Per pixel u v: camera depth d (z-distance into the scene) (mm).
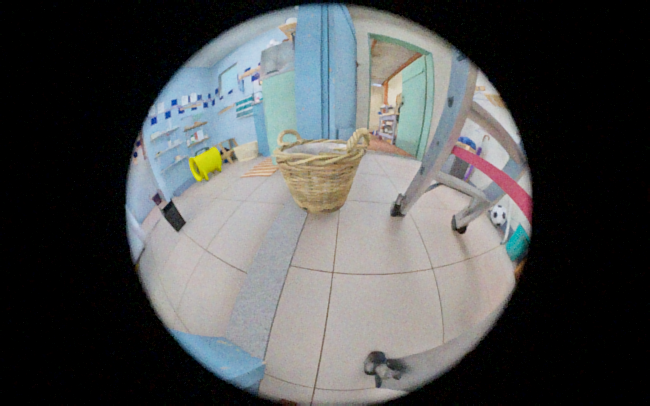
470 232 385
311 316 231
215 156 1049
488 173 67
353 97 914
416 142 1524
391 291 274
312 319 224
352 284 308
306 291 291
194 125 810
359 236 453
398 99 2437
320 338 179
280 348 140
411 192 404
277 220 521
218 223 485
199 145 1166
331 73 392
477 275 187
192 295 160
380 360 85
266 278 310
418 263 333
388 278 310
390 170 1025
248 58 543
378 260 366
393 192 711
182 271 211
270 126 668
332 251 403
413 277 296
